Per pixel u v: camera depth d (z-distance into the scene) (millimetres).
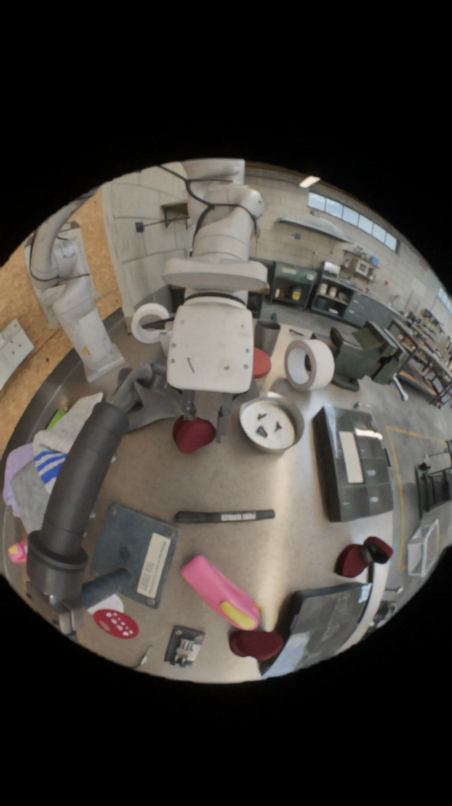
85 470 86
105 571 149
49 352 277
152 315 546
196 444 231
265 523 206
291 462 255
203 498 226
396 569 523
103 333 315
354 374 344
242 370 179
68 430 235
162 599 141
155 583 150
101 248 275
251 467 252
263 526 204
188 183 55
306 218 1189
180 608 135
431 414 1467
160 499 223
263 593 149
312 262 2144
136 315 345
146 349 416
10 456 177
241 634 95
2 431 173
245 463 255
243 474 246
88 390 339
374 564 135
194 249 128
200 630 114
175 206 411
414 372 1634
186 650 80
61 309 199
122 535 183
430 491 837
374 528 179
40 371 264
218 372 180
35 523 129
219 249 117
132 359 394
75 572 55
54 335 276
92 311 258
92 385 347
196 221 123
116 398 270
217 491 232
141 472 244
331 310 2660
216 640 102
